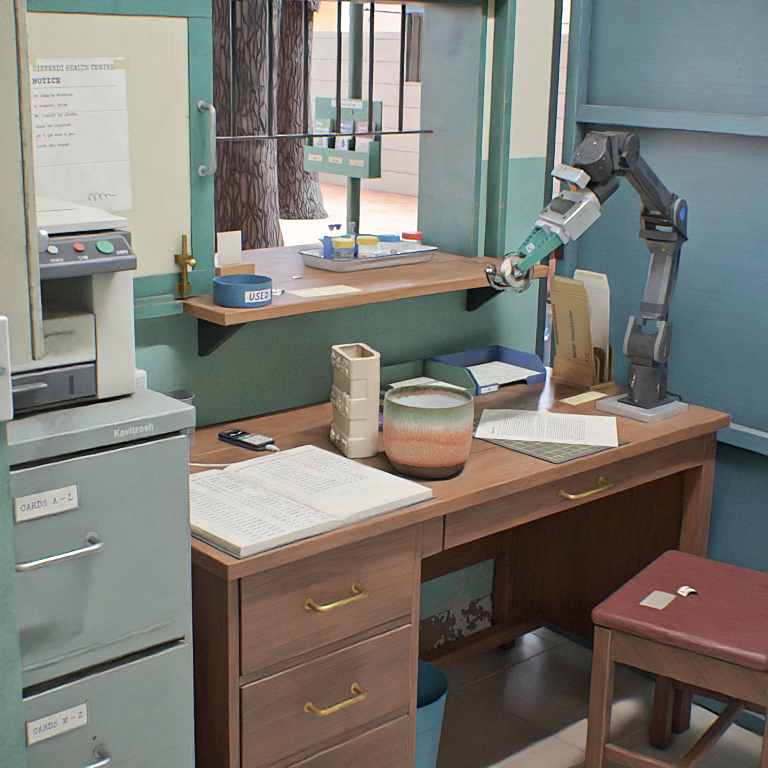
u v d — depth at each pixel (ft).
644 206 8.694
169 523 5.812
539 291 10.496
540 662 10.648
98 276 5.637
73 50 7.208
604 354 9.561
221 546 6.379
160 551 5.811
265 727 6.669
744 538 9.541
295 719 6.804
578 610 10.198
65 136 7.283
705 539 9.228
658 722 9.330
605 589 9.949
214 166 7.825
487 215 9.859
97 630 5.671
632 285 10.028
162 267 7.901
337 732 7.044
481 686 10.226
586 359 9.514
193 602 6.590
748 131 8.865
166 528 5.807
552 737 9.490
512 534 10.583
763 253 9.047
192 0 7.635
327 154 17.623
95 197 7.491
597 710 8.231
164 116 7.688
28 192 3.700
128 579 5.725
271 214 28.765
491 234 9.860
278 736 6.746
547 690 10.186
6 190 3.654
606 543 9.867
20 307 3.759
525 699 10.037
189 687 6.094
